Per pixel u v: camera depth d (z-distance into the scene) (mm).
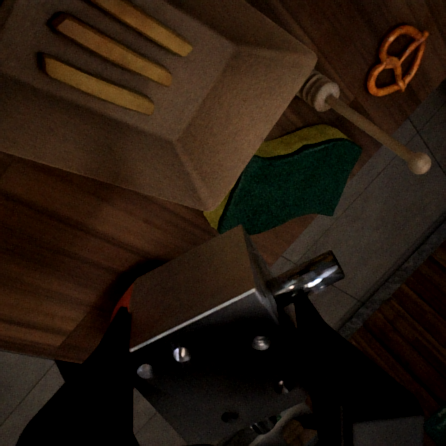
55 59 268
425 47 424
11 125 257
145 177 312
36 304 374
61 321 397
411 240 2339
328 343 188
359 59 394
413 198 2129
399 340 2287
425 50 426
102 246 374
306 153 387
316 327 198
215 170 342
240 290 193
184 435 222
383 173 1911
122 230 374
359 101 422
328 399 178
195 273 216
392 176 1954
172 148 346
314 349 192
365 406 159
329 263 209
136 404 1985
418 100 461
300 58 316
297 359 206
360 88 413
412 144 1897
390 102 443
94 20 276
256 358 205
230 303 191
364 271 2284
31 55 270
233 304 192
